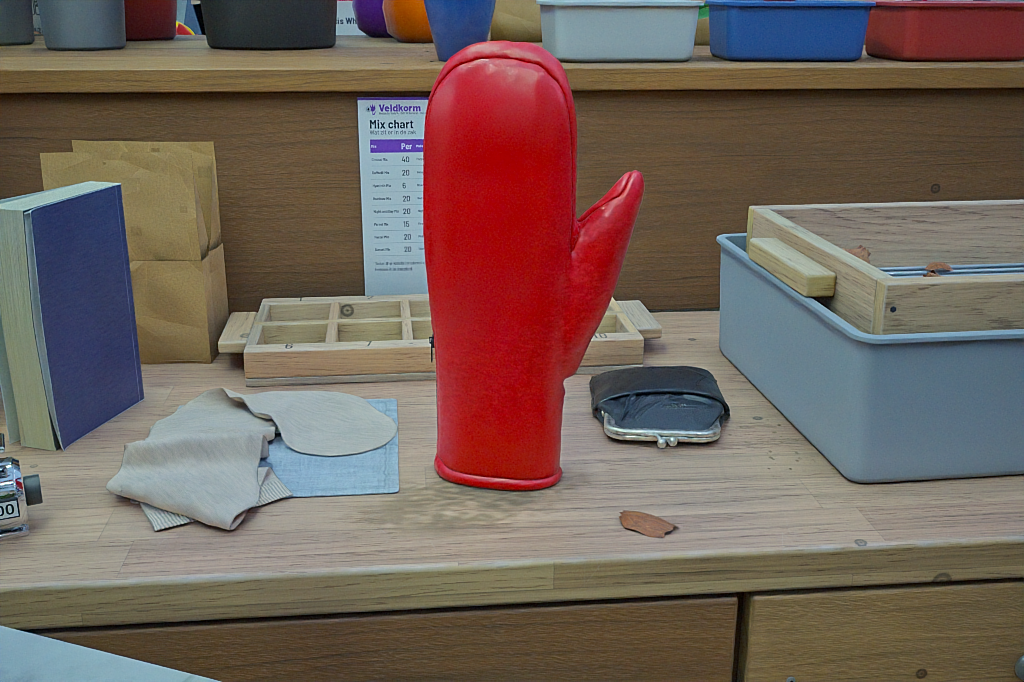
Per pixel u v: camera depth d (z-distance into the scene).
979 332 0.702
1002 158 1.114
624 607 0.656
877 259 0.970
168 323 0.953
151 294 0.944
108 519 0.684
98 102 1.006
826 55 1.114
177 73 0.995
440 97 0.667
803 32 1.104
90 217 0.795
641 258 1.108
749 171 1.091
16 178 1.020
